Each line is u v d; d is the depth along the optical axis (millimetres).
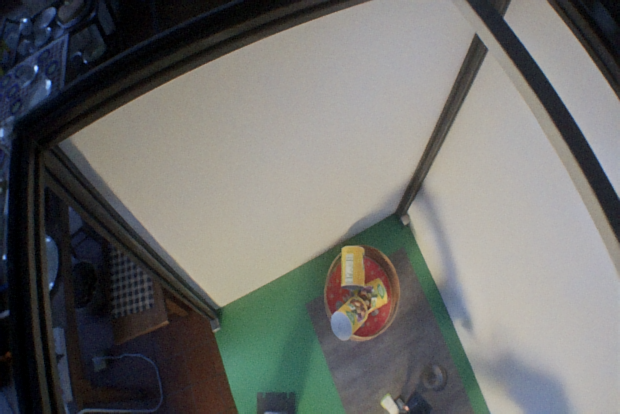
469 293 931
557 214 540
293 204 779
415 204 1116
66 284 1154
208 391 1682
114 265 1468
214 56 343
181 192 545
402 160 891
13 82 1558
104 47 2233
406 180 1028
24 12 3018
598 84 386
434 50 573
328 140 642
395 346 1058
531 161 575
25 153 275
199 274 827
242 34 347
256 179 626
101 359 1684
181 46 317
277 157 605
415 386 1007
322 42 444
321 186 777
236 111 468
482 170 732
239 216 701
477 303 901
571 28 380
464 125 749
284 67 448
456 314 1041
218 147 507
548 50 460
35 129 286
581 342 532
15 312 218
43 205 284
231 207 659
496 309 814
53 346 235
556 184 526
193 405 1652
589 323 504
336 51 469
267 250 917
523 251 662
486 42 315
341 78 521
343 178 800
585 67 400
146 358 1730
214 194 597
